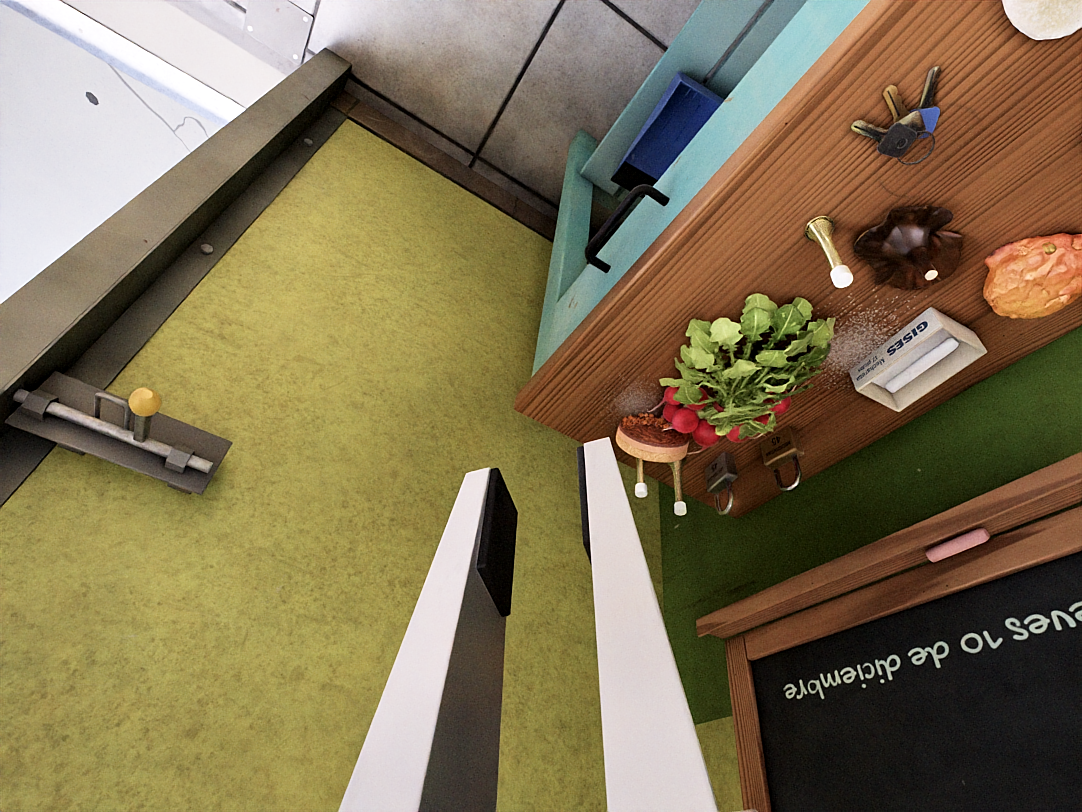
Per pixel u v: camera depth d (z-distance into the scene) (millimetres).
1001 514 460
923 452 624
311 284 866
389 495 739
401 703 82
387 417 806
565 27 1085
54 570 511
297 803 512
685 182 562
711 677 743
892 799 483
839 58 399
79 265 613
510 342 1045
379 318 903
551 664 728
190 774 484
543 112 1203
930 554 513
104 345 643
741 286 543
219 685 530
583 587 824
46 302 572
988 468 558
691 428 615
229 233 830
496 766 93
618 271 617
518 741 650
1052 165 435
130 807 454
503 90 1179
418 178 1183
